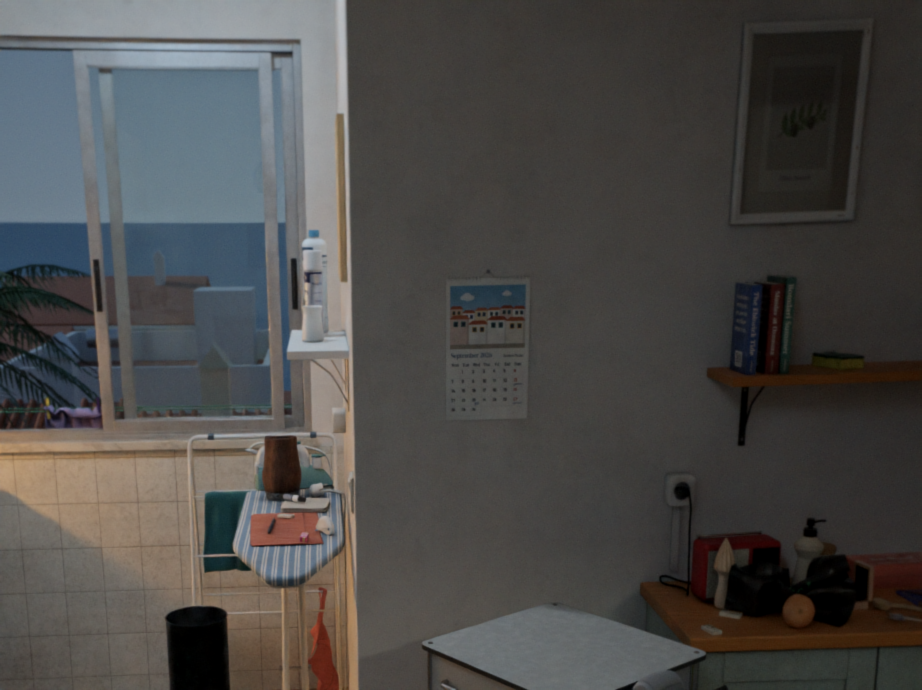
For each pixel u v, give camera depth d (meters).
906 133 2.799
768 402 2.931
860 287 2.878
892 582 2.921
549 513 2.964
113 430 4.389
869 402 2.947
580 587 3.016
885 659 2.658
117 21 4.032
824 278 2.867
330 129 4.152
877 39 2.746
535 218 2.790
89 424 4.707
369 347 2.837
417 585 2.987
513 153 2.752
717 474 2.967
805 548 2.787
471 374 2.863
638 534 2.991
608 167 2.773
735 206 2.793
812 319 2.889
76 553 4.452
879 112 2.784
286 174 4.242
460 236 2.789
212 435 4.132
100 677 4.574
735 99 2.756
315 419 4.389
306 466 3.990
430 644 2.501
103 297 4.274
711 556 2.789
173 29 4.048
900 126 2.795
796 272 2.859
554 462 2.933
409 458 2.908
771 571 2.762
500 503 2.949
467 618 3.017
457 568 2.983
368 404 2.869
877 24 2.739
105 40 4.071
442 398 2.877
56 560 4.453
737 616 2.717
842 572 2.670
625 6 2.694
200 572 4.356
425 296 2.816
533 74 2.715
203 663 1.844
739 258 2.842
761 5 2.712
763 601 2.722
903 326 2.907
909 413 2.960
